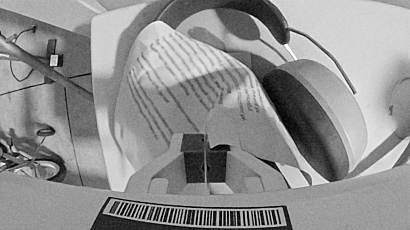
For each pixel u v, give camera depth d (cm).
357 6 16.9
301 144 13.9
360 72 17.6
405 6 26.4
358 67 17.6
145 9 17.9
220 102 10.9
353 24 17.2
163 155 7.8
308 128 10.9
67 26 28.7
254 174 6.8
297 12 17.4
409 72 17.2
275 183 6.1
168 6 14.5
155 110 14.0
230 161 8.0
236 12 17.7
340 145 10.3
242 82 12.4
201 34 18.0
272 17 14.0
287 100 11.7
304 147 13.5
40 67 34.9
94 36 18.3
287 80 12.1
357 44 17.4
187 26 18.0
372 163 18.5
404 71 17.3
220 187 11.4
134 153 15.8
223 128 9.3
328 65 17.8
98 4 26.5
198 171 8.5
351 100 10.6
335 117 10.3
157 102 14.1
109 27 18.2
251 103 11.4
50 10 21.1
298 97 11.2
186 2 15.1
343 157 10.5
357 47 17.4
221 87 14.3
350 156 10.6
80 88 50.4
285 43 14.7
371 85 17.7
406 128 17.9
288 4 17.3
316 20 17.4
